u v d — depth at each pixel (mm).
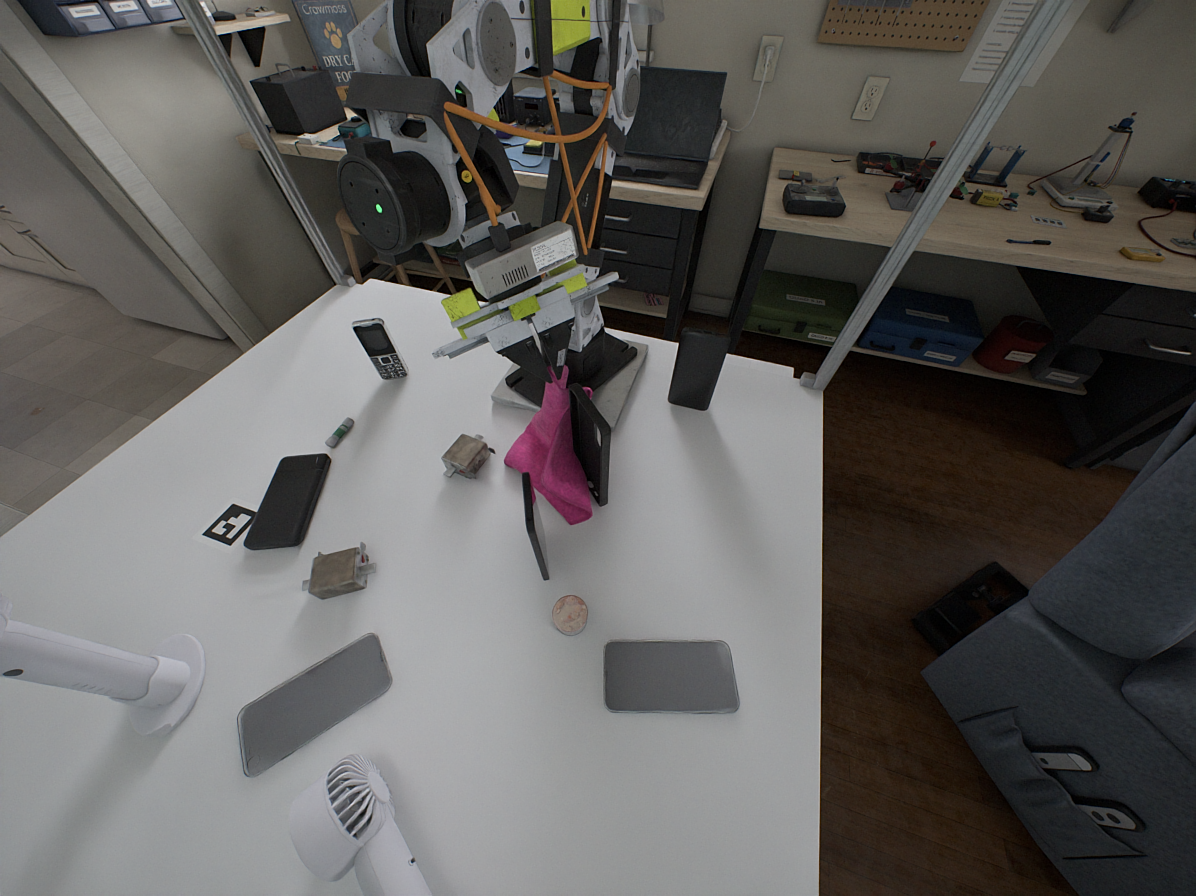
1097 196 1222
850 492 1496
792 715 397
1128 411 1478
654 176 1227
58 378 1856
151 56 1285
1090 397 1562
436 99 244
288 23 1618
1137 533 559
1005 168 1321
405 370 676
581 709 400
